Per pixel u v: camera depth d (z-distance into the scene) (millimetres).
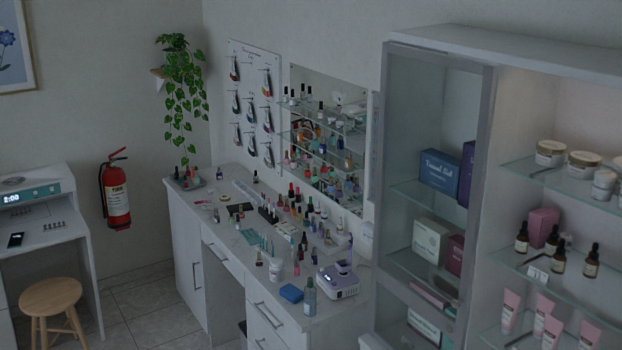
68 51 3140
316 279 2206
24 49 3014
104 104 3327
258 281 2247
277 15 2658
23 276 3387
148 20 3312
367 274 2268
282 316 2154
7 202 2944
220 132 3567
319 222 2465
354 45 2177
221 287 3028
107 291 3651
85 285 3412
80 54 3177
